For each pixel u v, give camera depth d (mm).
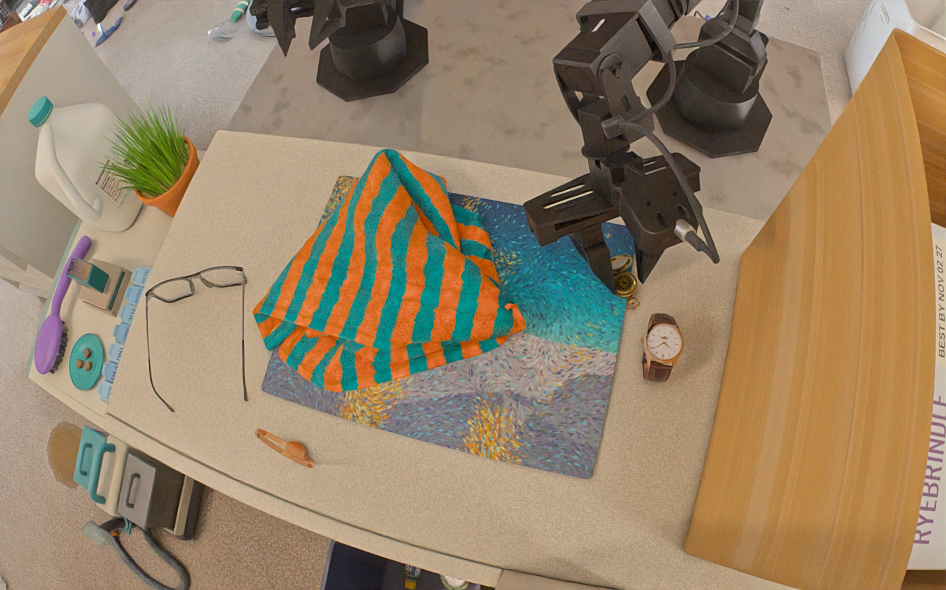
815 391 283
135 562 1206
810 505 242
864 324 242
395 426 487
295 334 517
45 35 831
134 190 623
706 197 774
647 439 482
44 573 1136
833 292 292
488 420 489
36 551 1166
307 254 527
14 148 835
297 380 504
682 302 530
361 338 482
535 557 445
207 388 503
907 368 190
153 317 533
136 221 699
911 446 169
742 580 427
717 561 348
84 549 1200
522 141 814
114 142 608
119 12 2227
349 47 798
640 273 517
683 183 311
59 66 925
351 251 517
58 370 608
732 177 787
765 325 412
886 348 213
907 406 181
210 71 1916
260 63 1906
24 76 803
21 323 1507
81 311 645
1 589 1027
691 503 459
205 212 582
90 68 1053
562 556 445
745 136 805
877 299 233
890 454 183
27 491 1252
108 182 614
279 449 426
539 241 442
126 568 1194
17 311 1528
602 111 404
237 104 1828
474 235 541
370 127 833
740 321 491
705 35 717
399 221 501
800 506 253
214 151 616
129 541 1231
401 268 492
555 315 524
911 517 152
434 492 468
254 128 846
